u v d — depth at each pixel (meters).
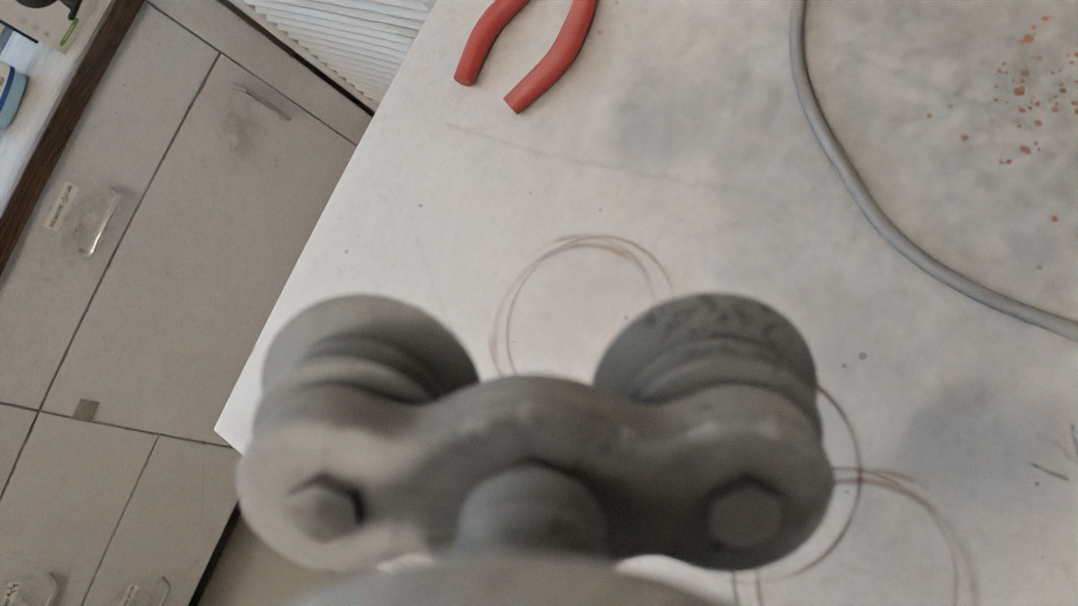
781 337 0.103
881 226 0.249
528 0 0.356
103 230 1.023
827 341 0.252
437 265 0.339
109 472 1.195
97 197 1.032
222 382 1.318
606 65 0.328
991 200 0.239
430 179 0.356
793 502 0.086
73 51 0.952
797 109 0.280
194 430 1.304
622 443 0.083
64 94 0.929
